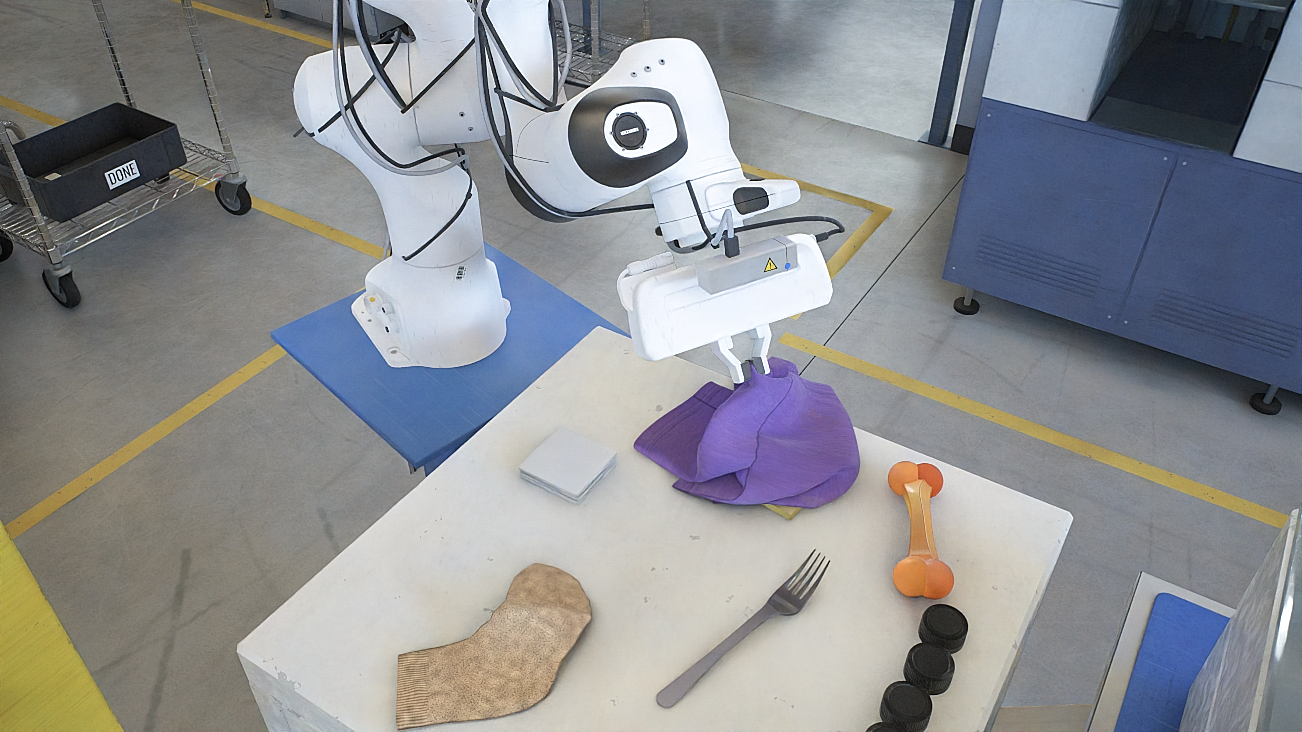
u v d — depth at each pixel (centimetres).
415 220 117.4
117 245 306.3
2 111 375.9
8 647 76.8
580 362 113.7
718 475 96.8
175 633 199.1
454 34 106.8
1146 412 251.0
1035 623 202.2
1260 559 215.2
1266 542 218.8
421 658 82.8
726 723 79.4
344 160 348.4
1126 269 245.9
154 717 185.0
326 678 82.3
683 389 110.2
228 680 191.1
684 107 91.1
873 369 263.1
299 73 109.0
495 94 110.0
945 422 247.7
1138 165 231.4
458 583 89.8
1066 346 271.2
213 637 198.4
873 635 85.8
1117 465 236.5
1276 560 75.3
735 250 89.9
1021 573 91.0
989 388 257.7
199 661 194.2
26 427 244.3
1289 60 204.7
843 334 274.6
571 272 296.7
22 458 236.2
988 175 252.1
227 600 205.3
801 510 96.7
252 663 84.2
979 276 268.5
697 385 110.8
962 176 343.1
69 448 238.8
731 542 93.6
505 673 81.7
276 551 215.2
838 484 97.1
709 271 88.6
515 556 92.2
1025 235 255.3
